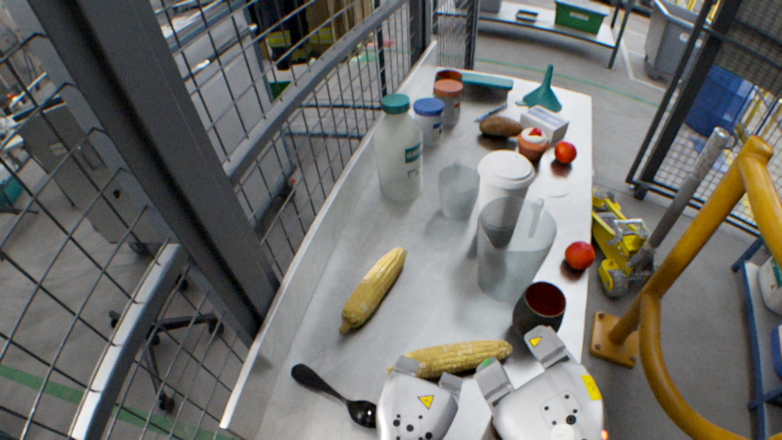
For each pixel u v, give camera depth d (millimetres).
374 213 727
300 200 1911
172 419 1561
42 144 941
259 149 417
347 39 500
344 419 605
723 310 1726
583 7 2091
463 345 592
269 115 423
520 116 793
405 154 624
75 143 967
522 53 2502
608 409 1567
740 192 764
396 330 648
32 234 2010
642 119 2231
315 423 604
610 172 2002
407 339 643
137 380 1618
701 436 1133
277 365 613
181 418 1562
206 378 1613
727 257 1837
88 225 1966
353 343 642
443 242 703
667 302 1726
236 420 528
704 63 1068
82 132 919
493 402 344
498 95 864
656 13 2035
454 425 602
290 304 598
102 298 1769
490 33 2642
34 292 212
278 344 597
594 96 2297
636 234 1504
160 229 334
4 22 1383
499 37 2613
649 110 2286
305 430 601
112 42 157
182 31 789
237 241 435
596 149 2070
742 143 2229
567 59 2503
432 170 766
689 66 2161
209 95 1018
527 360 633
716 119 2029
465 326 650
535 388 298
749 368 1632
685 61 1096
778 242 592
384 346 640
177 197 322
